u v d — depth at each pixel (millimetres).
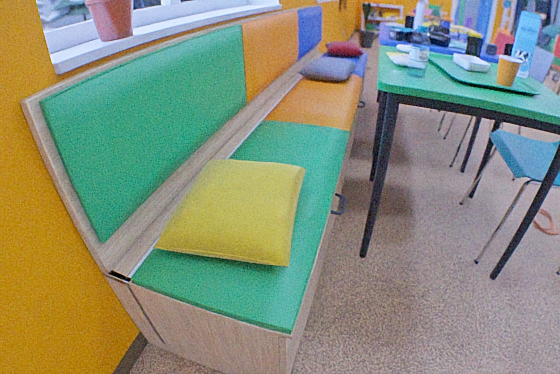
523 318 924
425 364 850
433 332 940
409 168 1797
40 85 474
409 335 943
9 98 419
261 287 613
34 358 515
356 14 6793
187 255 685
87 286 673
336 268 1208
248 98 1332
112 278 705
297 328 735
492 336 891
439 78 856
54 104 469
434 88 764
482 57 1305
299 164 995
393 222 1413
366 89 3062
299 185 807
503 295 1022
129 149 667
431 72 914
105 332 745
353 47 2293
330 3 3221
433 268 1172
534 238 1254
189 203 680
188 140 902
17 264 480
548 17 4084
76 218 588
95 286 700
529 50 908
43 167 518
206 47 892
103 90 555
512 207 1002
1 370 432
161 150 787
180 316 690
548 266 1104
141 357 901
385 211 1481
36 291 526
